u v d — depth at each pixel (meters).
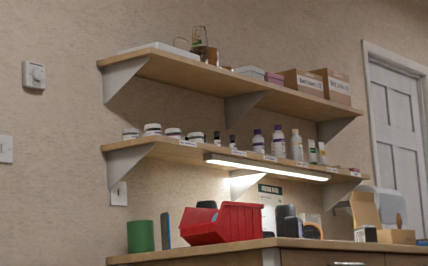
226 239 3.175
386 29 5.624
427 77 5.994
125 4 3.661
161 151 3.480
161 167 3.679
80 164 3.314
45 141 3.194
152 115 3.686
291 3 4.734
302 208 4.498
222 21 4.197
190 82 3.780
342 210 4.817
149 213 3.575
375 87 5.547
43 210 3.135
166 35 3.844
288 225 3.210
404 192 5.639
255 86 3.913
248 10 4.390
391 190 4.857
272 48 4.511
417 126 5.919
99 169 3.389
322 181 4.537
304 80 4.266
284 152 4.032
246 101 4.037
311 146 4.271
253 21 4.410
